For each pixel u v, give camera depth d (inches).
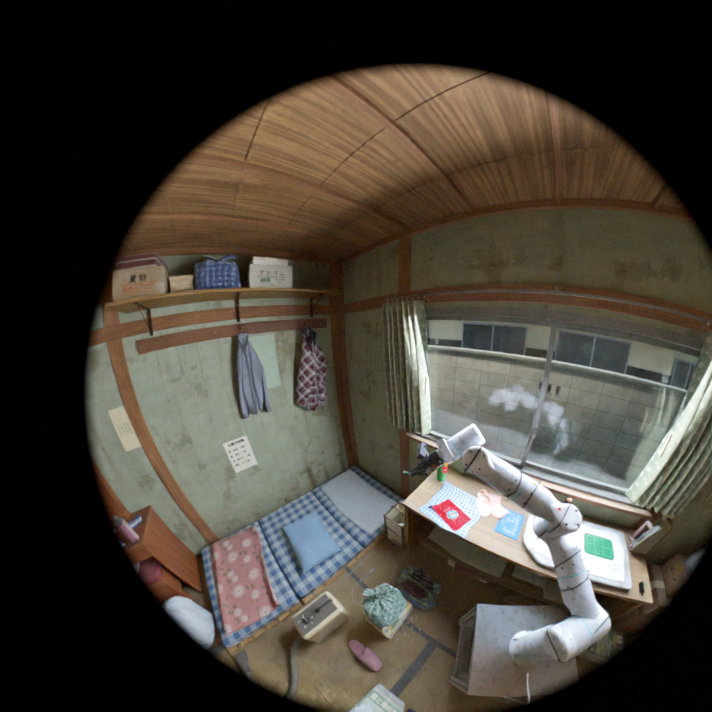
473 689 8.53
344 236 40.39
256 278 33.69
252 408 45.78
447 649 22.43
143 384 20.83
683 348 14.61
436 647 23.08
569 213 19.51
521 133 9.21
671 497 15.71
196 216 14.41
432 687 13.98
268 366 50.09
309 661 16.36
